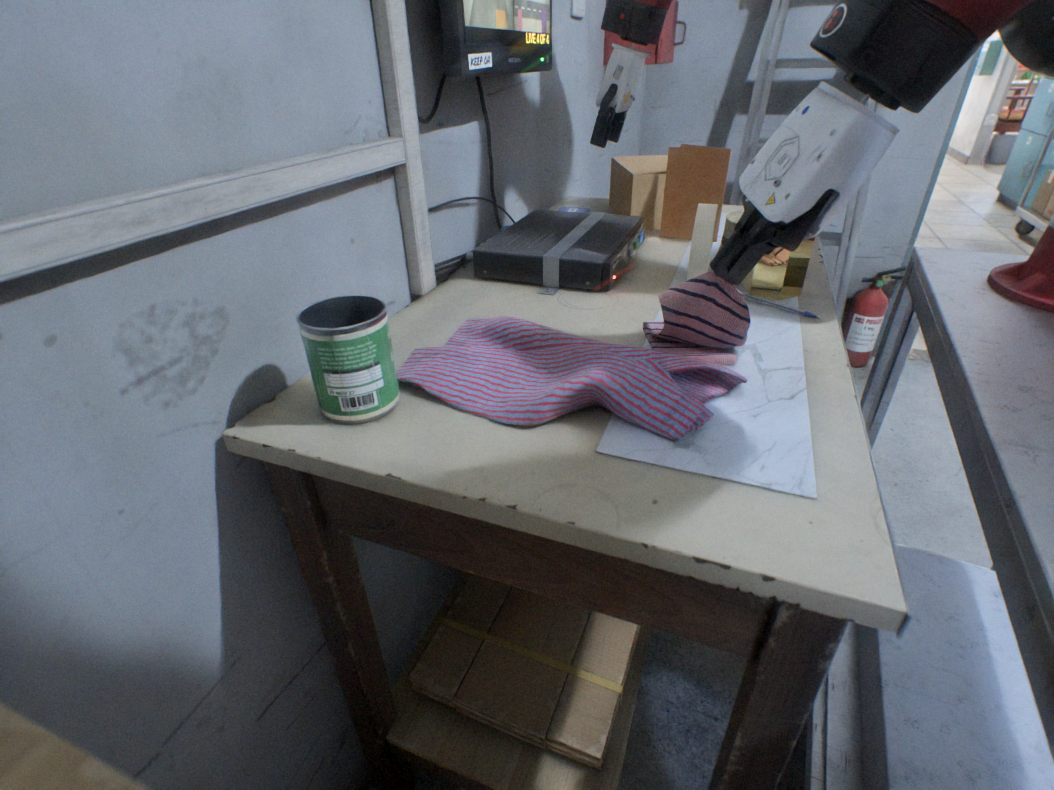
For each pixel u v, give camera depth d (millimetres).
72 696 422
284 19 499
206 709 551
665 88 1974
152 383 440
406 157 675
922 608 892
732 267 527
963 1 372
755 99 1755
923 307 759
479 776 732
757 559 359
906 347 938
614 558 435
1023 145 3946
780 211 459
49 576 393
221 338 494
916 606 896
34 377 363
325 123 567
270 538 594
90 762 162
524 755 752
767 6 1758
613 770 734
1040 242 702
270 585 607
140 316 422
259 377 542
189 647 518
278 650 638
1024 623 346
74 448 394
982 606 893
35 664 394
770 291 730
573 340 584
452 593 985
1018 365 550
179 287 448
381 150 627
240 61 465
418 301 762
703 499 409
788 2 1635
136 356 424
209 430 498
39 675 397
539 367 549
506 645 859
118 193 392
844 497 407
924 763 698
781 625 388
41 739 167
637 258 903
